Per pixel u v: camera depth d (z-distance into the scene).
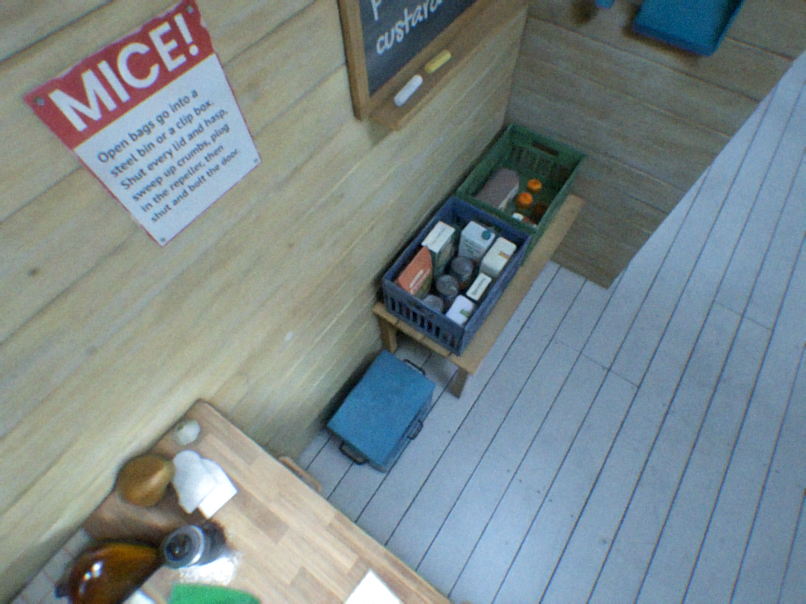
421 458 1.694
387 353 1.583
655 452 1.709
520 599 1.484
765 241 2.182
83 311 0.571
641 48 1.204
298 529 0.784
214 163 0.622
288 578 0.750
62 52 0.410
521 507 1.616
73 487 0.725
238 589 0.739
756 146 2.490
